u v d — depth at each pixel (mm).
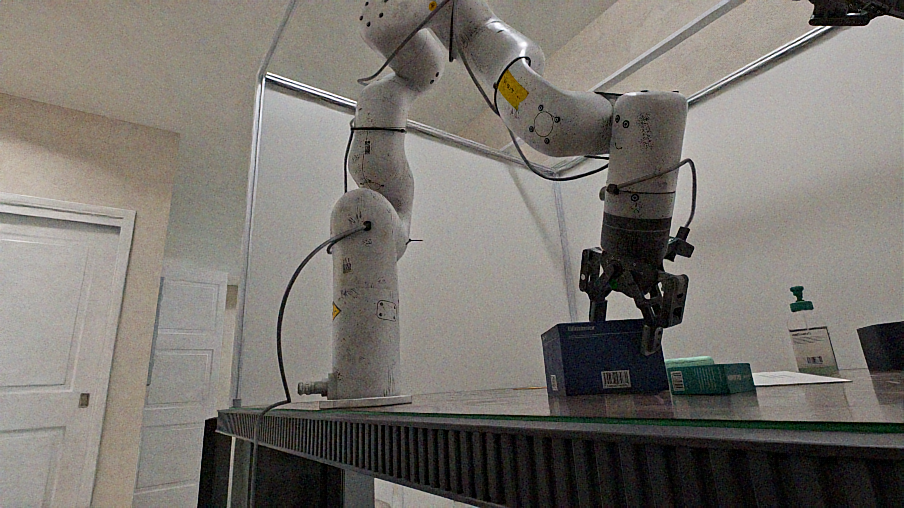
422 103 3015
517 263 1685
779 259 1237
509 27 624
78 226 2748
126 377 2649
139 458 3325
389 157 685
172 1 2125
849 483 126
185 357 3688
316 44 2447
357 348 588
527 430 227
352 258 623
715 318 1356
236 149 3436
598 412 257
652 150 462
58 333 2565
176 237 5206
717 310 1354
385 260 636
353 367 582
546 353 627
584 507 195
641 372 529
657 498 170
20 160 2628
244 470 958
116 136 2950
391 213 657
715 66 1819
